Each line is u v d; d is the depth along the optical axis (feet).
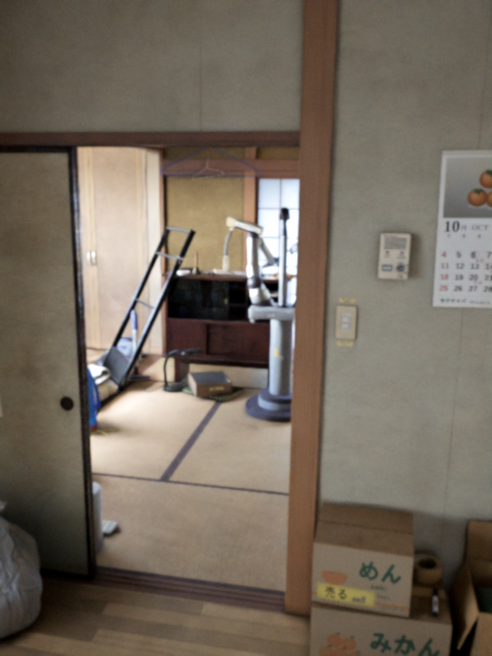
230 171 18.703
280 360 14.810
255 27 6.512
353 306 6.924
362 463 7.327
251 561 9.031
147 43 6.766
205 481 11.502
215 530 9.844
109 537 9.603
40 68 7.062
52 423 8.102
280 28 6.465
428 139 6.415
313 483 7.463
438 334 6.826
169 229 18.181
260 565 8.937
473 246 6.546
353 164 6.615
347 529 6.763
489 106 6.236
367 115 6.482
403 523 6.902
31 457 8.281
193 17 6.613
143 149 18.130
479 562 7.141
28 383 8.043
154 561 8.997
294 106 6.606
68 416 8.032
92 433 13.604
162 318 20.163
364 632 6.532
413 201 6.576
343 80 6.454
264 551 9.287
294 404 7.292
